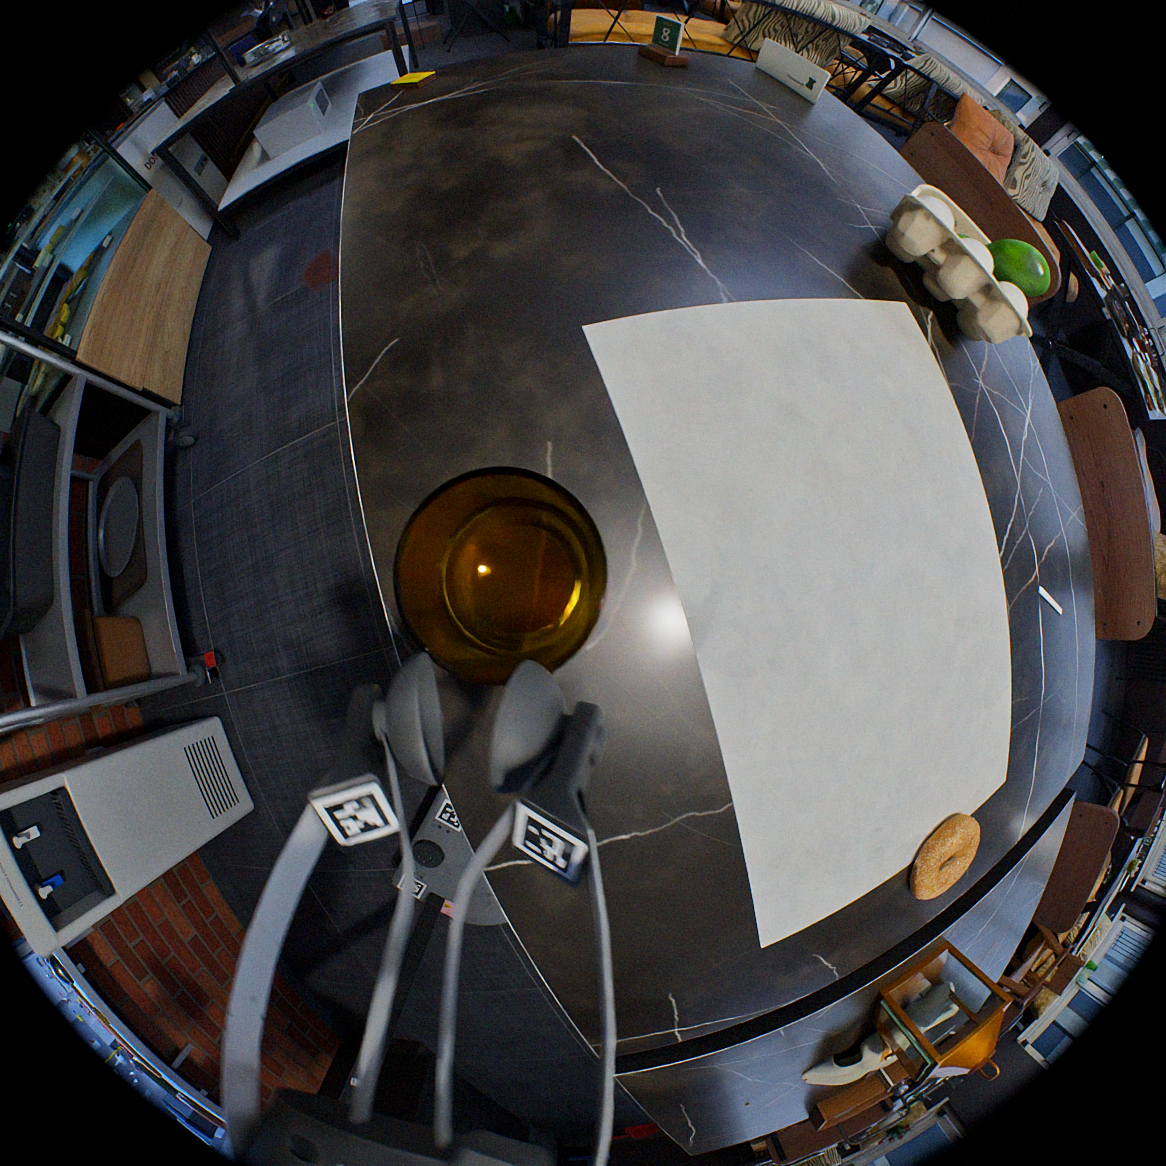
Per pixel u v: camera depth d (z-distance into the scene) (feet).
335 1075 2.010
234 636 3.101
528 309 0.766
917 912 0.784
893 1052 0.522
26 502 0.965
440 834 2.623
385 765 0.374
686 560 0.769
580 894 0.758
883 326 0.791
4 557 0.973
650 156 0.781
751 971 0.767
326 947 3.073
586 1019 0.753
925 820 0.783
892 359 0.790
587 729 0.350
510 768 0.335
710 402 0.773
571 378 0.767
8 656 1.017
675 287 0.776
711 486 0.771
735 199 0.785
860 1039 0.779
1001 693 0.793
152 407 2.272
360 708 0.346
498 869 0.754
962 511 0.791
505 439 0.763
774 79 0.814
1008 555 0.798
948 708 0.785
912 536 0.785
